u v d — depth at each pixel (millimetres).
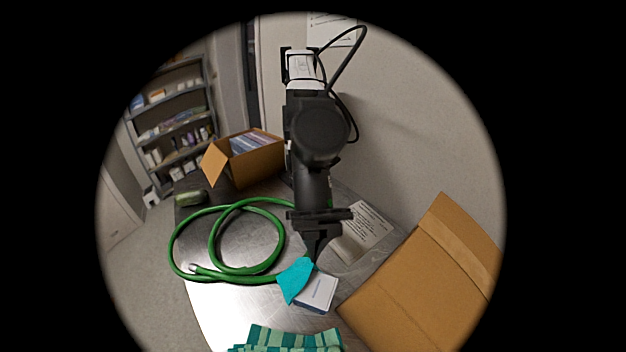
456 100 147
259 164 515
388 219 447
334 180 574
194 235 399
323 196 201
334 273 338
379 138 366
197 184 569
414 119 258
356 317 206
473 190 206
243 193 521
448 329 82
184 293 1009
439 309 99
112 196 948
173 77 1061
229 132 1595
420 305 106
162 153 1674
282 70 275
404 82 219
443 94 164
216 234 404
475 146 163
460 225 169
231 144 587
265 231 415
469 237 153
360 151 443
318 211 194
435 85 166
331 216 180
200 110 1622
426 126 243
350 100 366
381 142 368
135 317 726
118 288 844
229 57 952
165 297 949
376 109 323
